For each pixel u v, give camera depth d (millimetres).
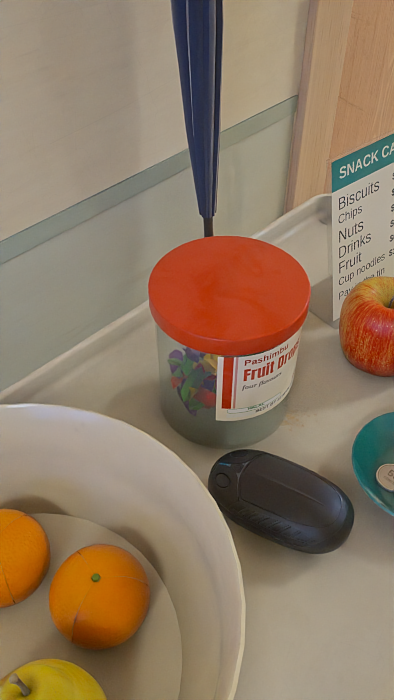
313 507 437
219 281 463
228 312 441
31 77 505
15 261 585
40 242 592
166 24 571
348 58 1839
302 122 775
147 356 580
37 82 511
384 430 505
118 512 445
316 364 573
